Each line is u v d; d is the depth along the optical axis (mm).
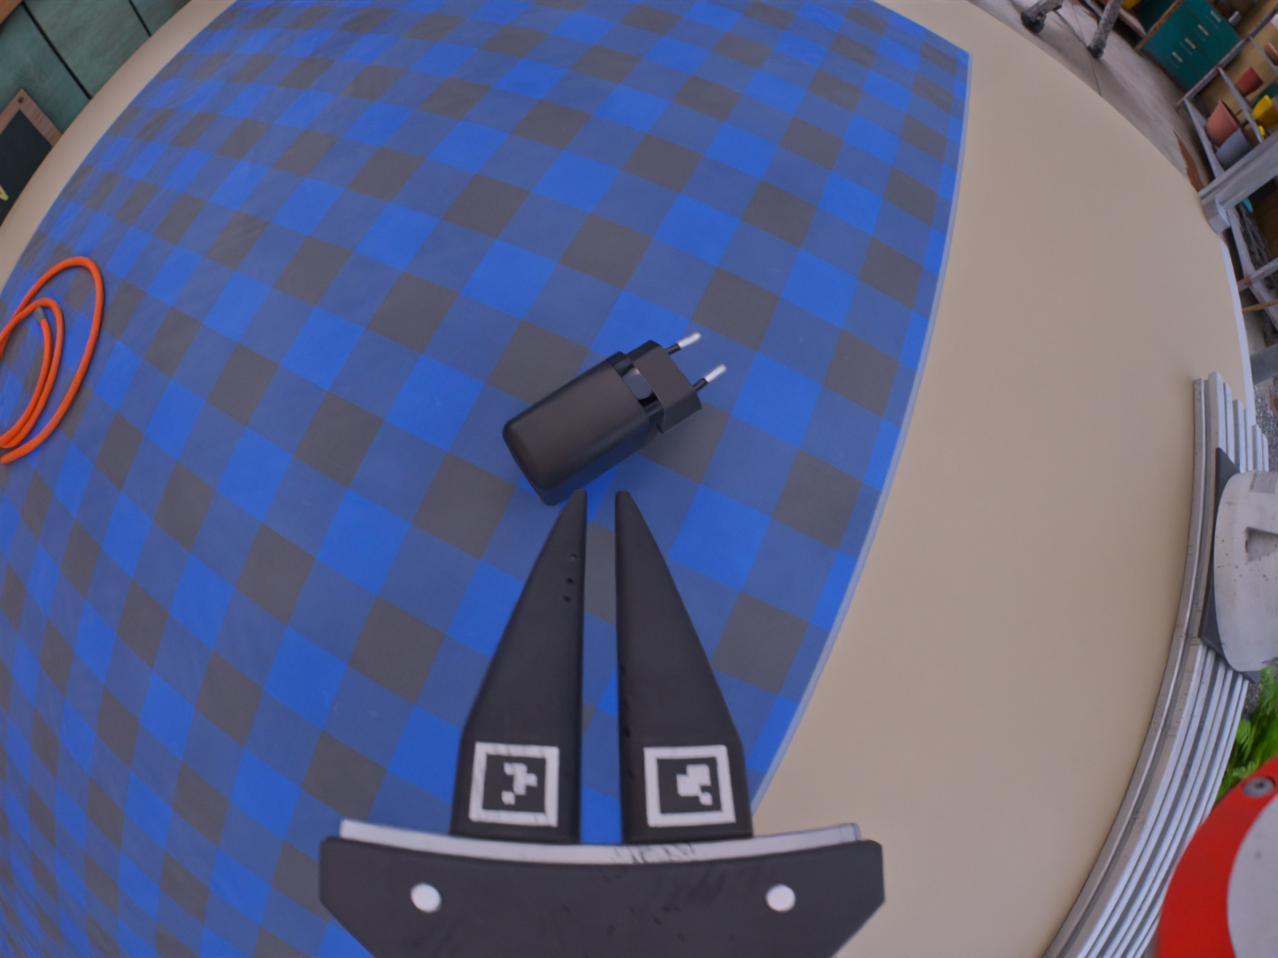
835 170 286
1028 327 281
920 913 211
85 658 194
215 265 242
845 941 80
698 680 128
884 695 233
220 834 188
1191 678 221
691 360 253
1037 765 231
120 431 220
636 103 283
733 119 286
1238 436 264
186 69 273
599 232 262
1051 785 230
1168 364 297
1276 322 1246
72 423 216
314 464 229
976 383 268
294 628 214
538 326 250
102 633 198
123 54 332
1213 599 224
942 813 223
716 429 248
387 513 228
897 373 262
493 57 284
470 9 295
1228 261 360
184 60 276
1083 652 246
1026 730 235
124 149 254
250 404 231
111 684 194
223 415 228
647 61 292
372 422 235
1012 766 230
